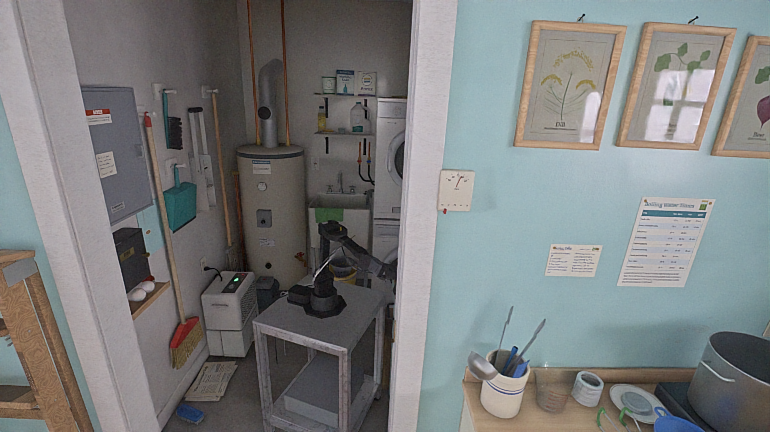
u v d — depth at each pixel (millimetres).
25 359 954
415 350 1096
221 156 2360
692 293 1065
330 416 1728
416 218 952
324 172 3122
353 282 3060
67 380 1094
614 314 1085
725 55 824
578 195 954
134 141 1431
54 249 964
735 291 1066
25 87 824
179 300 1913
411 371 1124
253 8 2687
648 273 1036
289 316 1645
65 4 1203
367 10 2706
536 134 891
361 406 1875
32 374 975
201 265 2265
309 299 1746
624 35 806
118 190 1349
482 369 886
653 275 1039
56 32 877
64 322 1062
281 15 2507
